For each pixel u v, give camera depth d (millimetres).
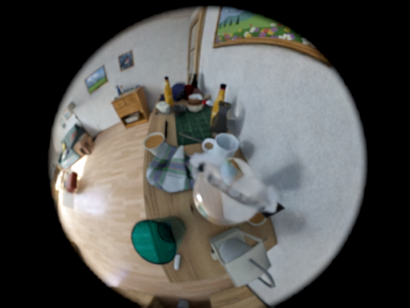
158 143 314
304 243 97
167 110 473
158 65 964
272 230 236
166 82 386
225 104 297
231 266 79
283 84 124
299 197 157
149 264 521
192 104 463
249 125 314
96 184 860
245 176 78
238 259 89
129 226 742
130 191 982
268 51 86
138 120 1604
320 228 68
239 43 127
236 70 249
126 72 740
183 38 553
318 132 91
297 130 144
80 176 763
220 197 89
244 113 319
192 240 214
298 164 160
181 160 310
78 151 745
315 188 111
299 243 115
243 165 112
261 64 141
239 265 78
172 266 152
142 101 1347
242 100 302
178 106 455
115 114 1399
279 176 227
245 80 238
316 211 97
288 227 178
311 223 102
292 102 128
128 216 807
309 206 122
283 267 122
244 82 247
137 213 862
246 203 88
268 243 209
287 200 198
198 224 242
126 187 995
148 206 246
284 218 202
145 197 259
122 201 883
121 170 1101
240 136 391
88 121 919
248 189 73
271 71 130
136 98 1123
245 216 81
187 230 228
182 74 1337
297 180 165
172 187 271
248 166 112
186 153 353
